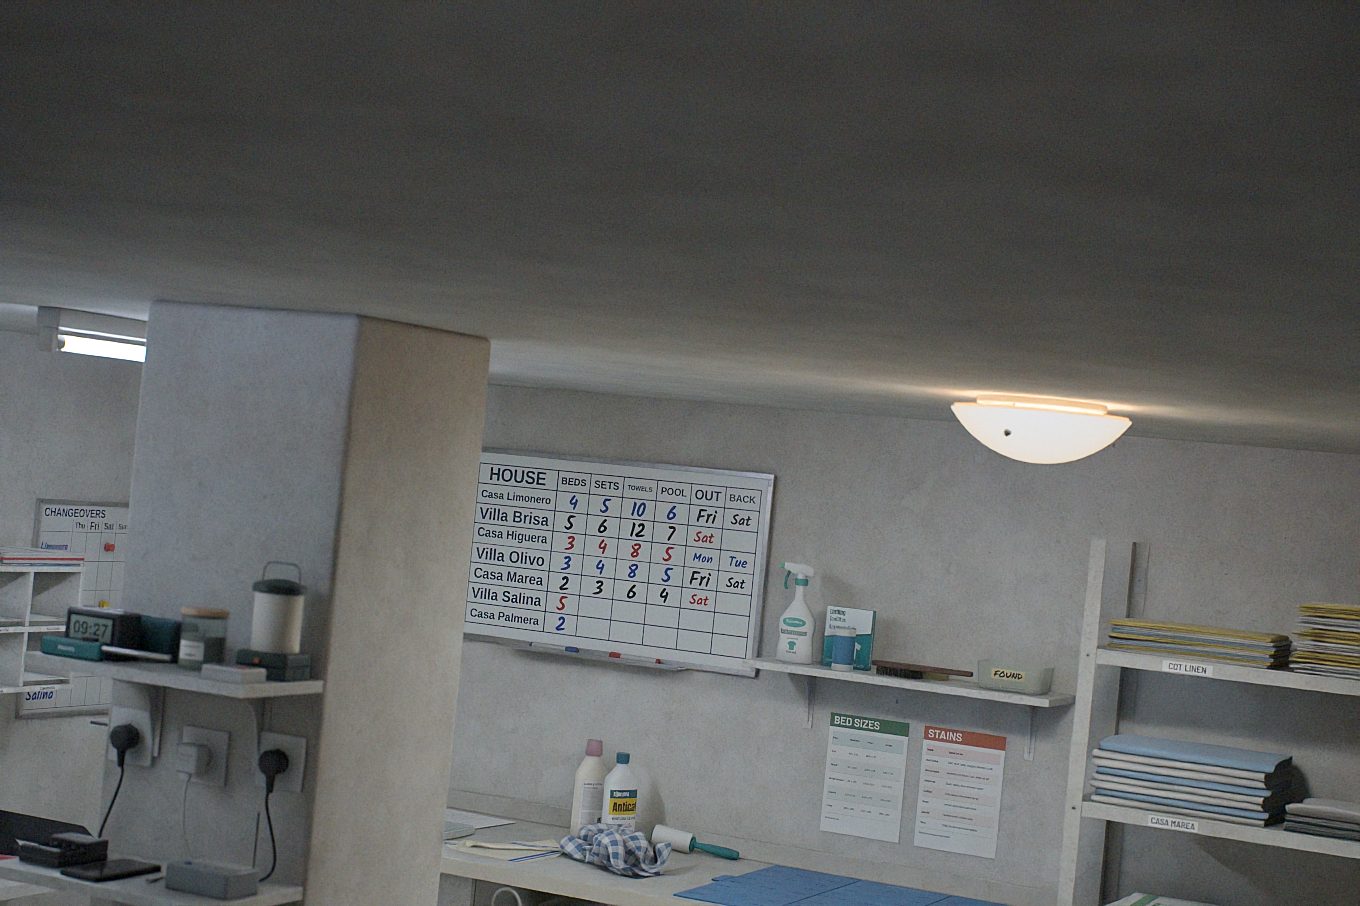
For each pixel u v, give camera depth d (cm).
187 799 356.1
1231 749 527.8
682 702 600.9
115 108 144.1
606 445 614.2
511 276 247.4
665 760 602.1
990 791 563.9
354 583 351.6
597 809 599.2
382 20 105.5
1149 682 548.8
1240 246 159.3
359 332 347.5
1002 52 99.1
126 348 439.0
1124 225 153.9
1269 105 105.4
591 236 195.8
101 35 117.1
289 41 113.5
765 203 160.8
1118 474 554.5
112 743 357.9
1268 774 504.5
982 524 568.4
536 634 618.7
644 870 552.9
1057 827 556.6
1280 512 537.6
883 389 430.9
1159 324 229.2
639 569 606.5
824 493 586.8
